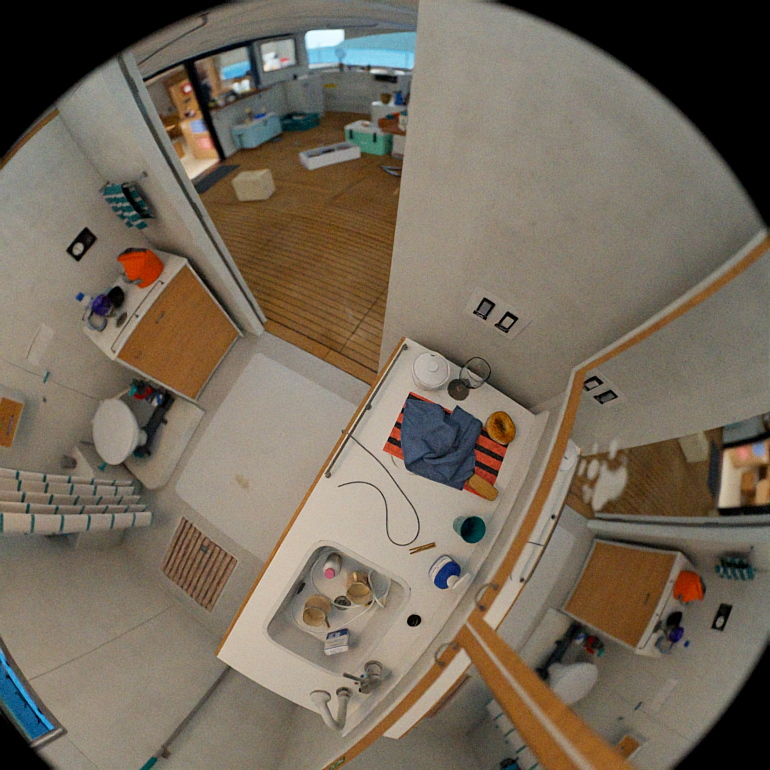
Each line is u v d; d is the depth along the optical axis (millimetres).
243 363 1700
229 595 1446
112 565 1231
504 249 382
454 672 266
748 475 51
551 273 364
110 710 382
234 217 1986
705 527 82
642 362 221
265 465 1585
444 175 303
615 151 102
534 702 137
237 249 1894
